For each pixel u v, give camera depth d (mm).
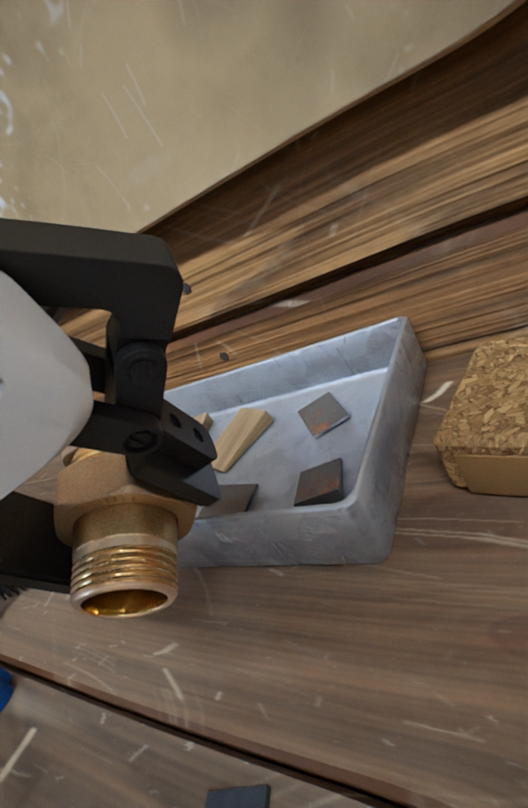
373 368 275
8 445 91
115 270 97
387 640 150
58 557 166
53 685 212
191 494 151
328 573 183
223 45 191
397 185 218
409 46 168
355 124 208
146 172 242
